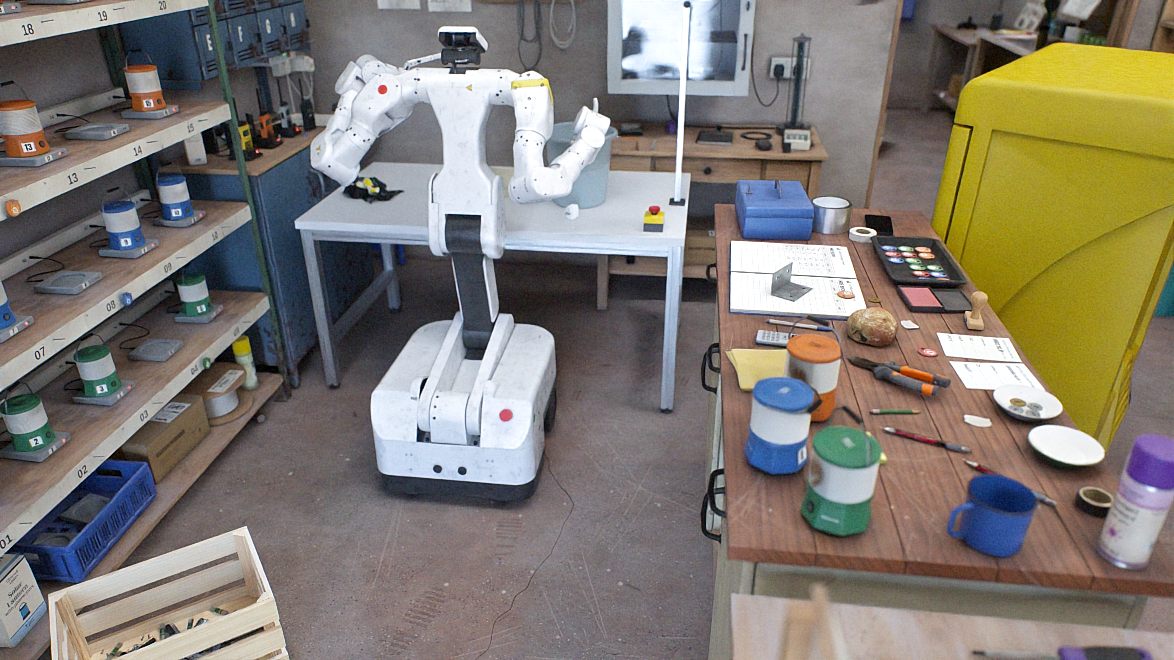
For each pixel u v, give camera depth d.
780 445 1.248
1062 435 1.345
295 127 3.318
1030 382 1.523
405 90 2.429
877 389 1.506
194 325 2.801
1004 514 1.078
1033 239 2.255
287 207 3.107
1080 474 1.277
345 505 2.646
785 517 1.192
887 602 1.176
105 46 2.665
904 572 1.123
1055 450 1.321
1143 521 1.060
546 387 2.730
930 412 1.437
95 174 2.104
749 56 3.387
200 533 2.532
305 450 2.917
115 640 2.100
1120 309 2.191
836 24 3.702
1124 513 1.074
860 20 3.682
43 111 2.387
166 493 2.546
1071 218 2.175
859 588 1.171
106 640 2.086
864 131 3.900
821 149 3.536
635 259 4.017
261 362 3.259
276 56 3.380
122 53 2.758
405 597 2.290
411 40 3.979
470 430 2.509
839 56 3.762
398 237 2.945
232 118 2.721
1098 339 2.253
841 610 1.086
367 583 2.339
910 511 1.202
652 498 2.668
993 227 2.312
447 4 3.877
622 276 4.280
